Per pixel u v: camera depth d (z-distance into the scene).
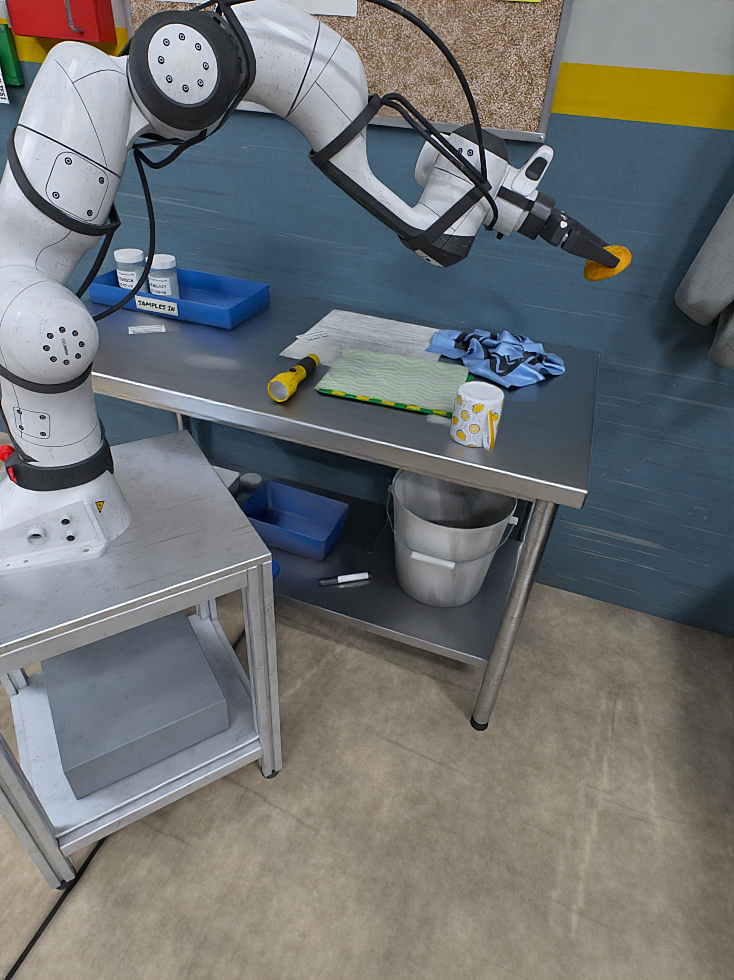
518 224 0.907
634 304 1.282
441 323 1.440
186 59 0.589
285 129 1.323
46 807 1.048
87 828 1.035
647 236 1.203
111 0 1.296
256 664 1.016
